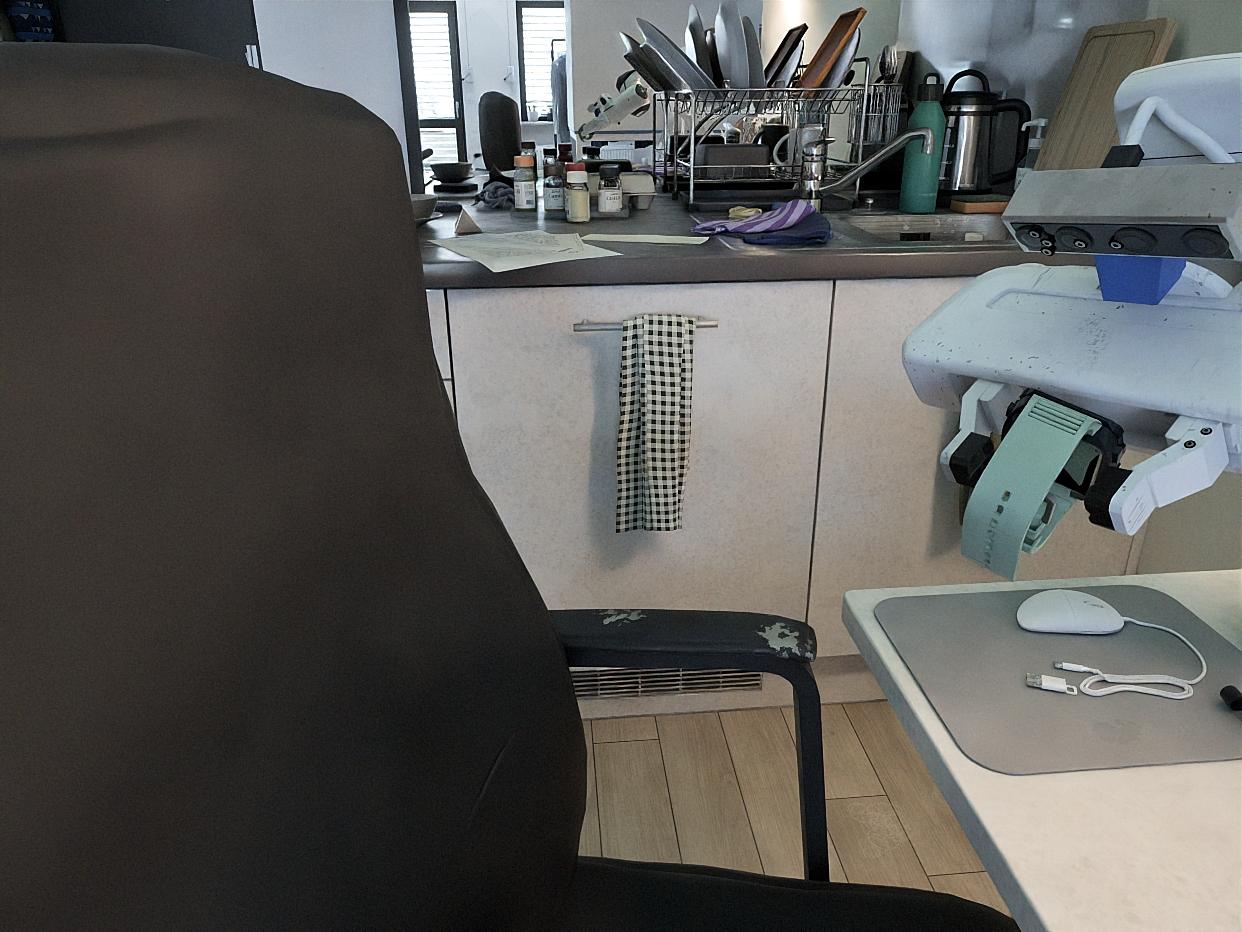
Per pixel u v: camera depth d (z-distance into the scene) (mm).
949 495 1542
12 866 283
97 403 351
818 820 771
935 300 1405
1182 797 520
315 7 1922
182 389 395
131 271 375
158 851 339
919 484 1528
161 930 331
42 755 301
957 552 1587
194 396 401
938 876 1371
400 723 501
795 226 1558
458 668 582
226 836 369
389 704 498
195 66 437
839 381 1442
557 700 675
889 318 1409
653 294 1360
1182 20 1470
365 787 453
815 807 767
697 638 731
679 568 1547
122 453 359
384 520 542
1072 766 542
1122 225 331
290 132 481
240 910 362
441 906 489
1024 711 590
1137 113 357
